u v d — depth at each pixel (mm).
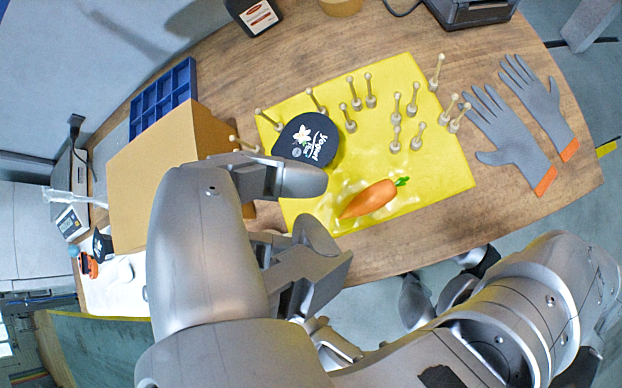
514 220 343
